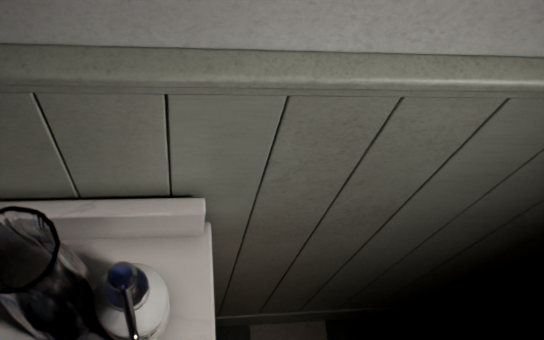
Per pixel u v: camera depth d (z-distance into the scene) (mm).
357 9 362
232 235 730
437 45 406
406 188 628
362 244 822
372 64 399
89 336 572
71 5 337
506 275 1114
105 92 391
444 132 507
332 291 1114
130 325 429
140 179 545
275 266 898
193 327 592
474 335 1406
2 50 358
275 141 497
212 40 379
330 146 514
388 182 607
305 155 527
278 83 385
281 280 994
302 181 585
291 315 1307
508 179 629
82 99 408
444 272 1039
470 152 551
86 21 351
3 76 353
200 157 511
